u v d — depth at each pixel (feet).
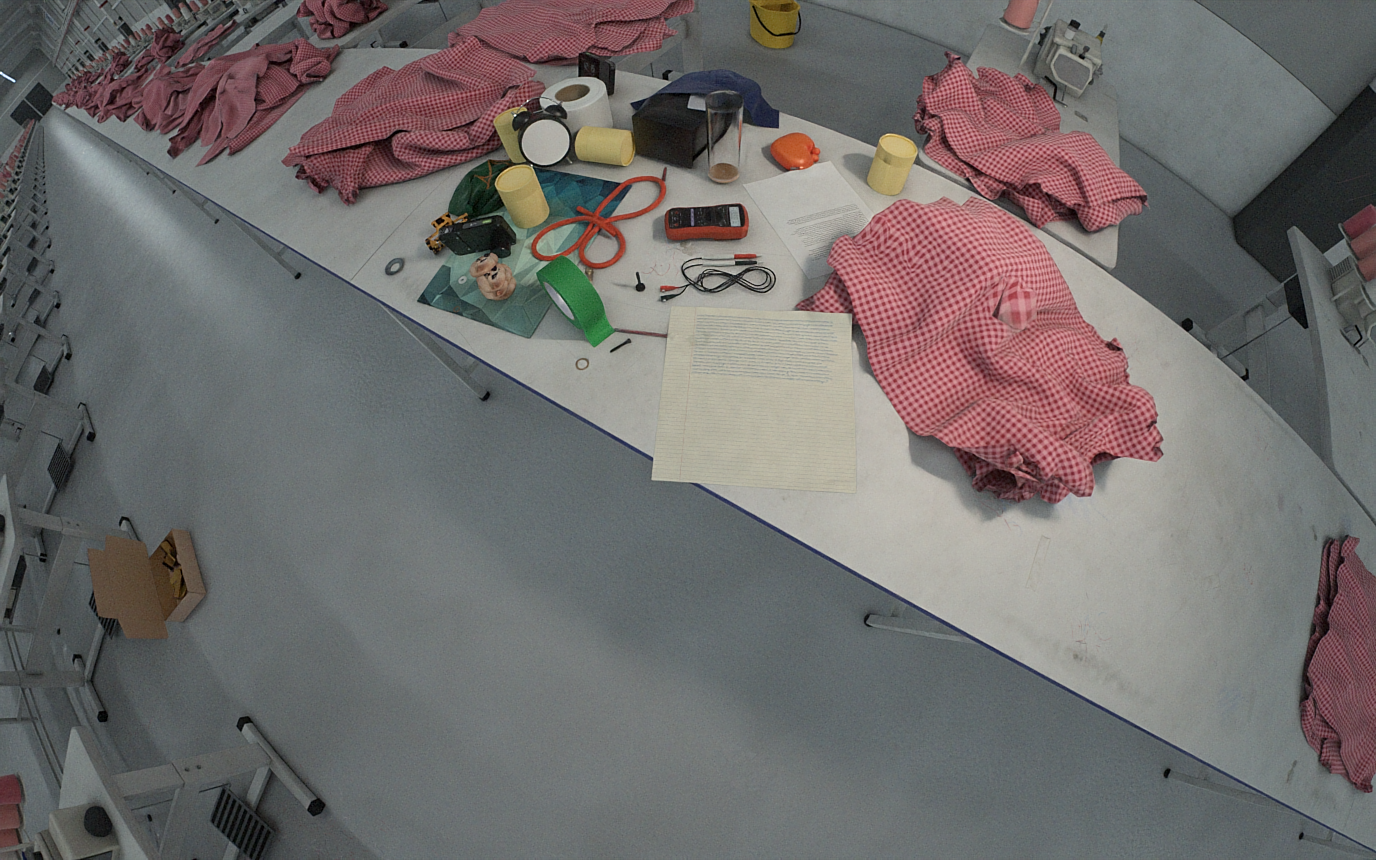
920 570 2.191
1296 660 1.748
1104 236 2.782
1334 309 2.588
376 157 3.183
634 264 2.773
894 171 2.670
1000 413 2.146
